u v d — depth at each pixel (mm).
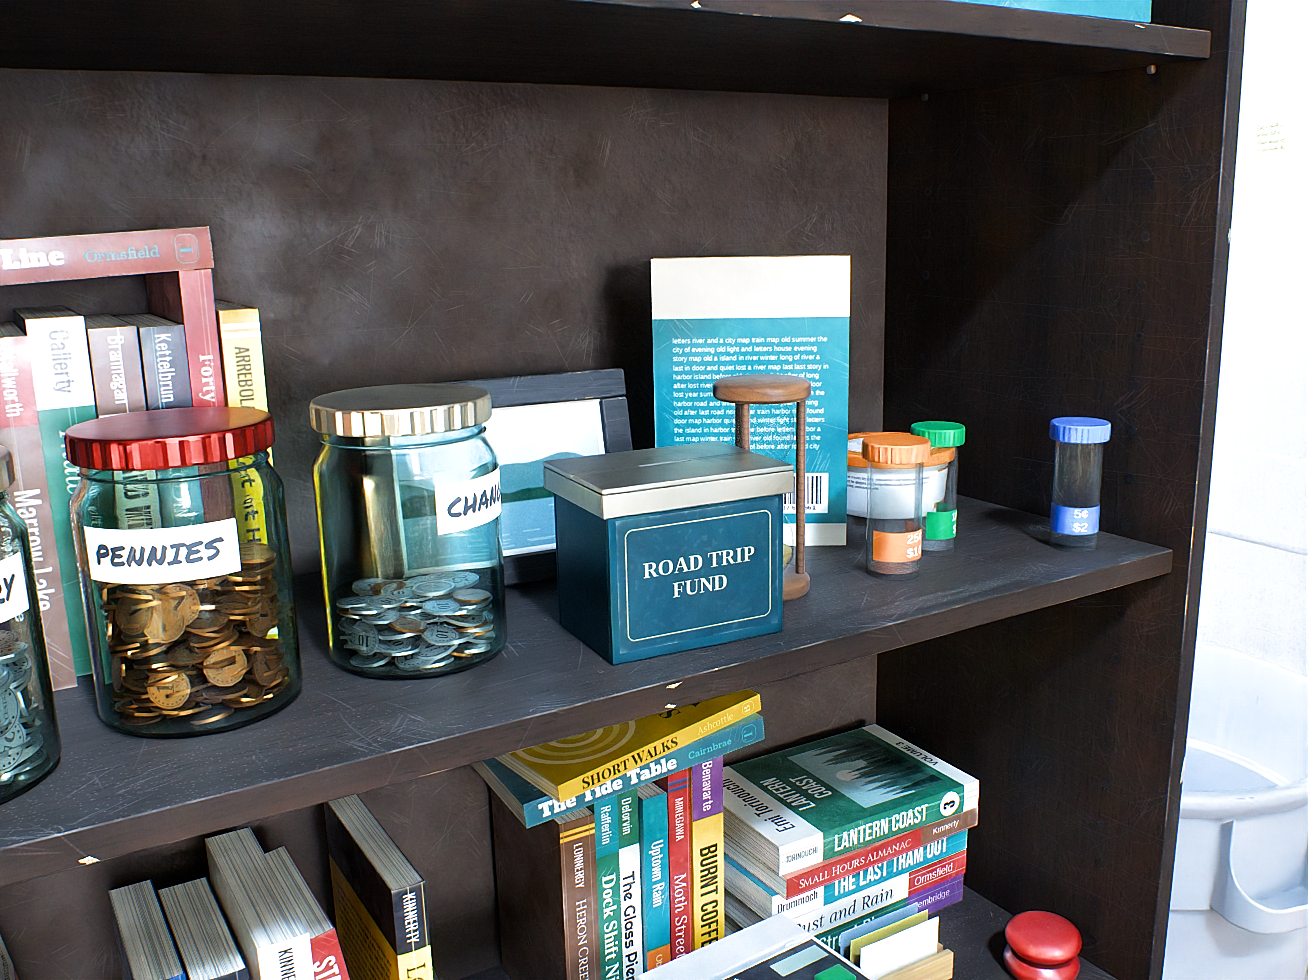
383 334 754
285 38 553
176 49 574
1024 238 835
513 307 797
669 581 593
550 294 810
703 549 598
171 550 491
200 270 576
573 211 807
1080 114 780
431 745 509
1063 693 863
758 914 863
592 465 617
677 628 601
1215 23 689
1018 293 847
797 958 787
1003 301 860
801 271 751
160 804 455
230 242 694
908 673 1007
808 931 869
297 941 593
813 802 894
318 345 733
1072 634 849
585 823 762
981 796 951
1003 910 943
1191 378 738
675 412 777
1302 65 2427
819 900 869
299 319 724
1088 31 636
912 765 950
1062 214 804
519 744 532
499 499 597
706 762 803
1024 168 826
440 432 554
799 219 907
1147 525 781
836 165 916
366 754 496
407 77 720
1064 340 818
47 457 562
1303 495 2552
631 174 825
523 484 720
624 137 816
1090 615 832
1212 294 718
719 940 810
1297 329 2522
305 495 747
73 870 713
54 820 444
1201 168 711
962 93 865
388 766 500
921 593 689
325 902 806
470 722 526
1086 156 781
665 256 851
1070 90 784
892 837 885
